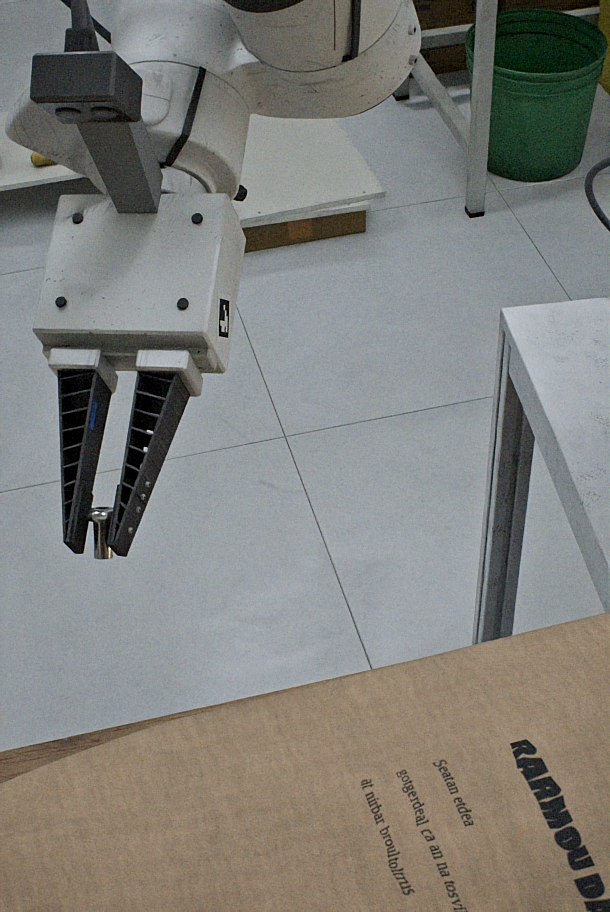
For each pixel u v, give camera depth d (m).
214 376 2.489
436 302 2.628
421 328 2.573
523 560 2.153
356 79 0.781
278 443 2.358
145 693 1.988
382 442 2.353
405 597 2.105
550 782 0.409
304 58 0.762
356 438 2.362
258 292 2.665
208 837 0.396
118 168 0.728
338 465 2.316
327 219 2.756
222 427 2.391
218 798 0.411
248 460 2.330
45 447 2.367
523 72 2.728
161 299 0.736
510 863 0.390
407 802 0.406
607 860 0.389
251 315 2.614
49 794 0.418
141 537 2.209
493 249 2.748
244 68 0.789
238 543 2.195
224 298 0.755
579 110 2.822
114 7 3.570
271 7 0.723
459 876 0.387
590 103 2.847
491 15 2.537
